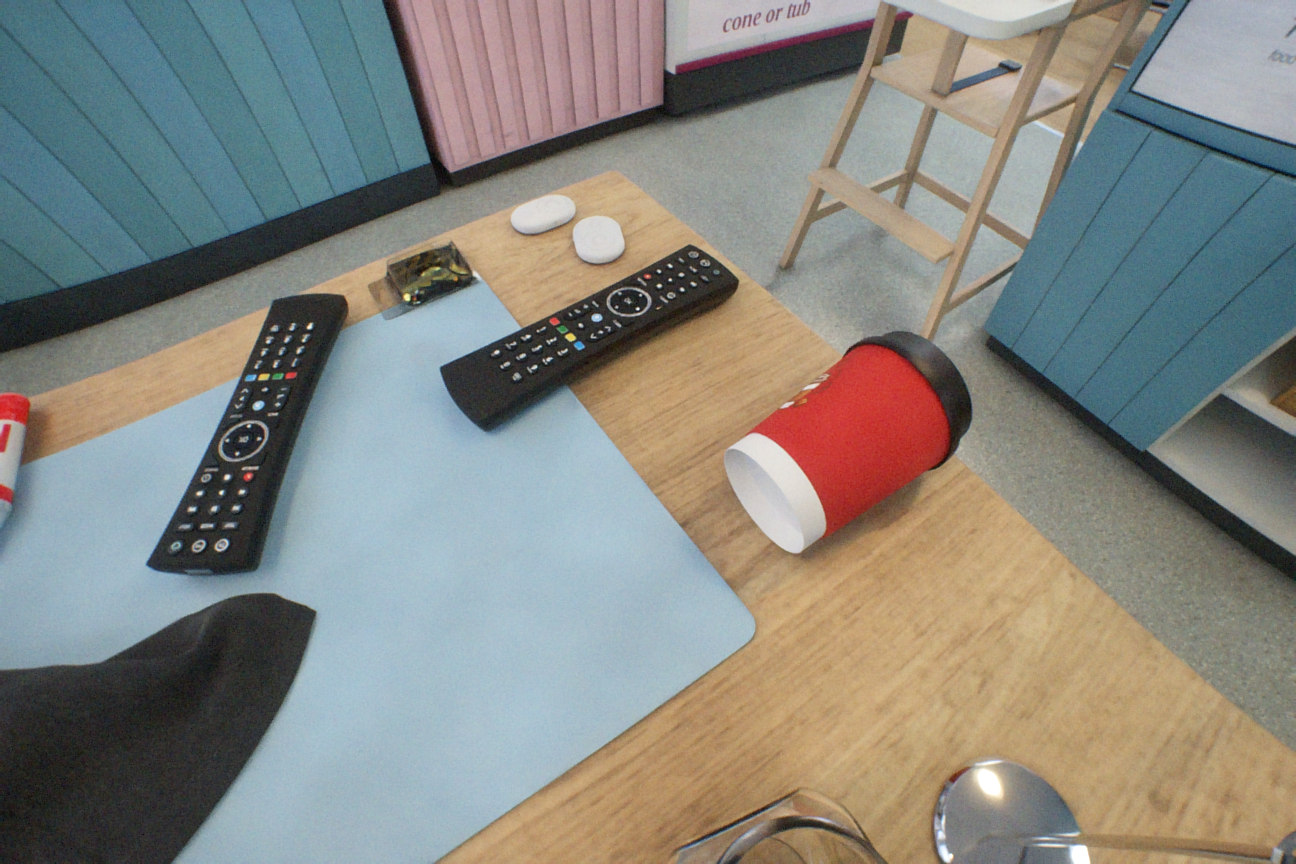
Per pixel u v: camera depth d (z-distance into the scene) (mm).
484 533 338
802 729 282
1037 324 1252
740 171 1929
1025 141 2154
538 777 264
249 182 1476
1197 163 883
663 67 1941
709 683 295
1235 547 1151
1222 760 273
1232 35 809
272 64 1339
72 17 1134
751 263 1642
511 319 440
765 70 2138
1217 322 958
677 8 1761
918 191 1899
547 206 511
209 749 263
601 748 276
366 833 248
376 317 440
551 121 1845
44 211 1286
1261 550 1130
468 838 249
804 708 288
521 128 1801
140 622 300
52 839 245
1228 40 814
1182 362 1032
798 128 2126
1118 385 1156
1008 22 760
